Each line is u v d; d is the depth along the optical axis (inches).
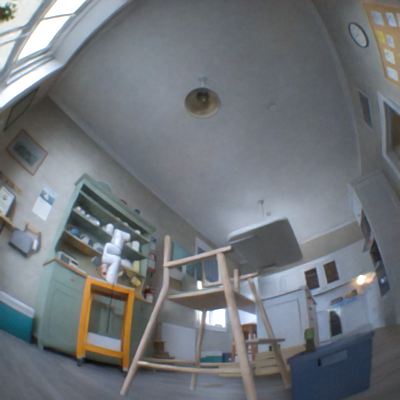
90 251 84.18
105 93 97.53
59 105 95.78
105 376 34.58
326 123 109.08
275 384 32.27
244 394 27.41
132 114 109.39
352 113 98.74
